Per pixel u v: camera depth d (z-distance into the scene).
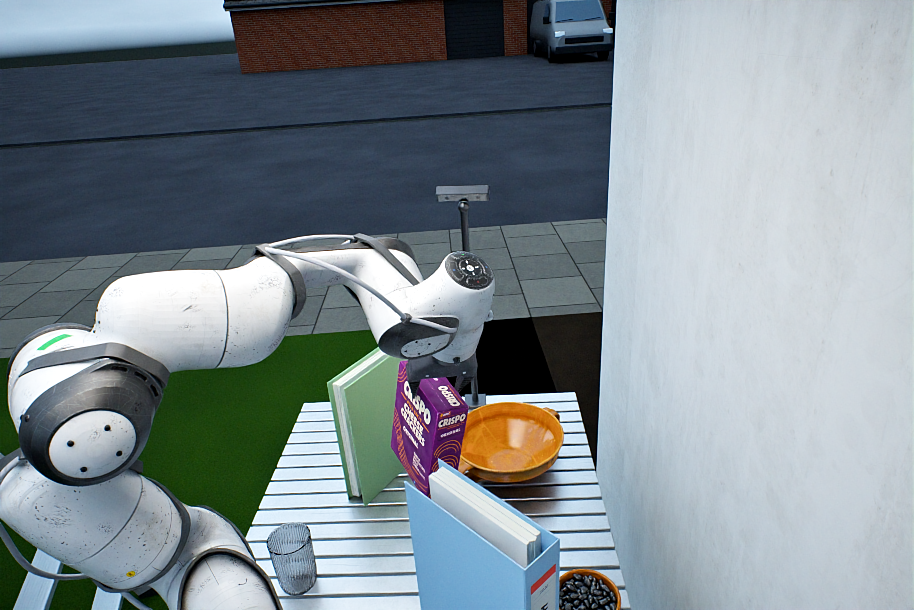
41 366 0.579
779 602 0.995
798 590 0.934
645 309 1.562
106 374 0.566
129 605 2.057
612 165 1.760
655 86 1.372
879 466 0.732
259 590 0.743
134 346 0.601
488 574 0.886
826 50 0.771
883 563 0.738
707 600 1.299
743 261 1.028
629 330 1.717
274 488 1.445
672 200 1.323
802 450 0.894
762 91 0.928
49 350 0.602
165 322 0.610
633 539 1.841
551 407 1.671
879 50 0.680
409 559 1.234
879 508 0.737
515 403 1.536
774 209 0.920
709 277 1.166
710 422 1.213
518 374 3.208
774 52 0.887
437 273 0.820
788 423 0.926
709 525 1.257
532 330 3.634
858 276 0.743
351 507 1.385
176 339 0.619
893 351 0.694
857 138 0.726
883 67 0.676
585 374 3.170
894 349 0.692
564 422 1.615
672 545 1.494
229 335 0.648
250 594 0.730
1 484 0.599
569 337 3.531
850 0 0.720
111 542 0.641
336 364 3.411
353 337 3.687
